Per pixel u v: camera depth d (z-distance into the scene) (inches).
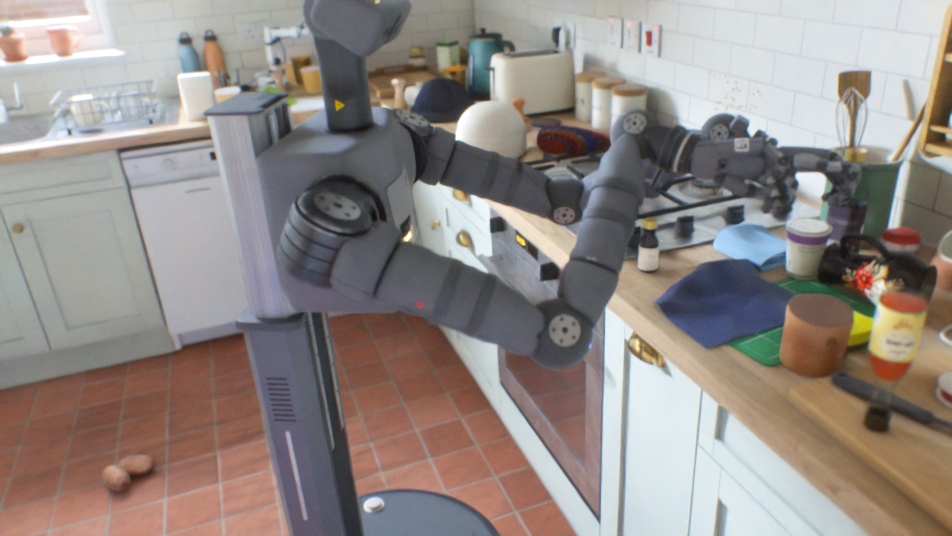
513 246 69.79
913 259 42.72
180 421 98.46
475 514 66.05
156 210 103.28
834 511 35.60
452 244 90.80
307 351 48.85
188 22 115.57
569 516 70.35
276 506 82.91
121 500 85.15
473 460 88.04
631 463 55.88
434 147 51.73
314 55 124.19
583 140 77.26
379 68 122.60
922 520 29.73
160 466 90.27
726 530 45.10
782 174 36.68
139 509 83.69
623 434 56.06
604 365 56.21
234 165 43.20
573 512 69.09
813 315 38.06
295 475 52.69
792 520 38.32
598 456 60.52
